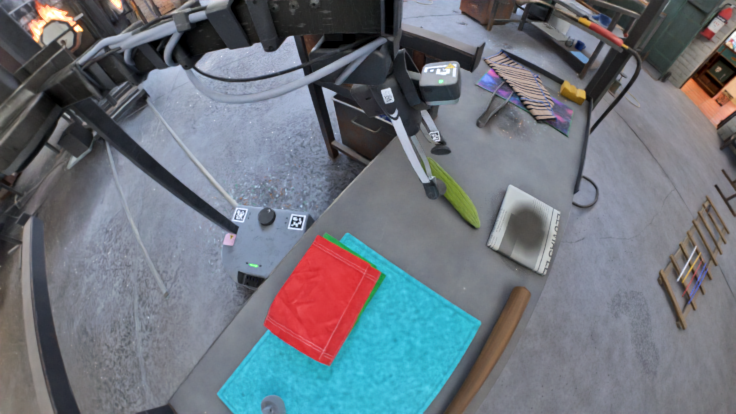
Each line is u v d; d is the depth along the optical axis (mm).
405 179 513
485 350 338
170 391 666
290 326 360
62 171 1306
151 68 155
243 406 307
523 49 1771
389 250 445
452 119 595
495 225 451
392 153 545
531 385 705
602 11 2424
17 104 116
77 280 847
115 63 133
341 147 1059
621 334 743
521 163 532
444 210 479
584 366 708
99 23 1056
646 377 622
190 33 133
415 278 420
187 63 152
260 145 1245
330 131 1020
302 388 330
